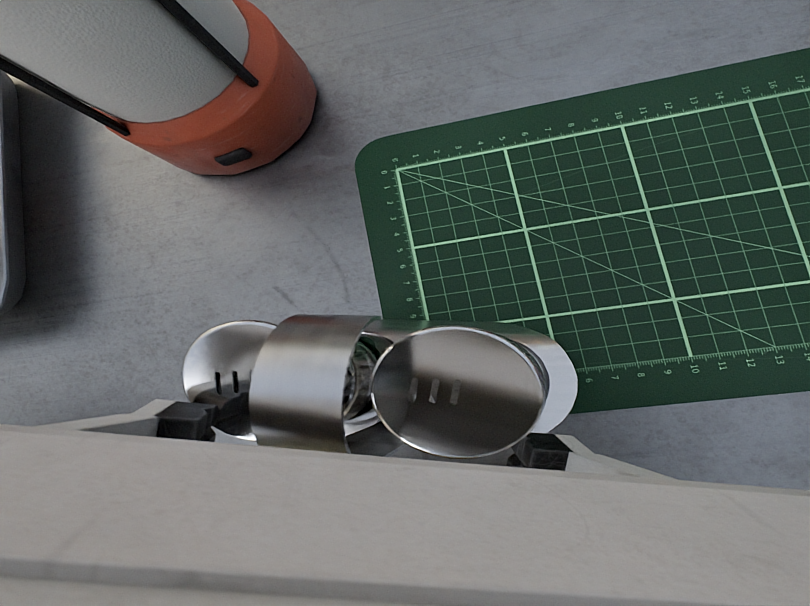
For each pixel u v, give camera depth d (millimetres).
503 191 241
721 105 225
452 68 259
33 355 290
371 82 268
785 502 85
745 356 209
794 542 71
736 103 224
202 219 278
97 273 288
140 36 176
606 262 226
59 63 177
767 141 219
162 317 275
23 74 185
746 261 214
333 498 69
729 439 209
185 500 64
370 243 251
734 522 75
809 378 203
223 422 135
